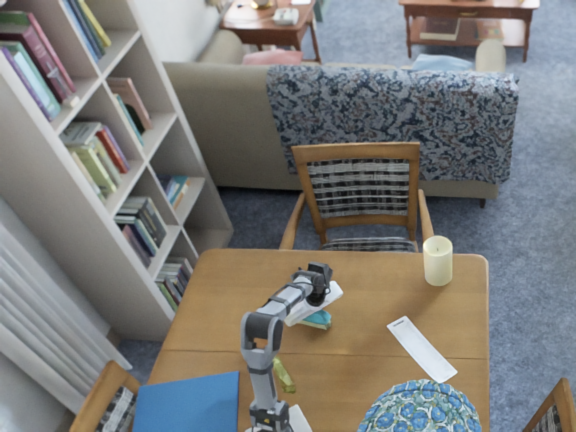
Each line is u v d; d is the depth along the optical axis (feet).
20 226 6.949
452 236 10.335
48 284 6.880
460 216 10.651
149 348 8.885
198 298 6.306
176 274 8.832
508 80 8.610
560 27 14.974
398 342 5.934
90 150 6.724
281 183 10.426
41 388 7.447
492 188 10.131
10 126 5.768
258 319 4.360
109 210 7.023
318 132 9.385
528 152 11.800
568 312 9.271
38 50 5.863
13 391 6.996
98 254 7.325
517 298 9.453
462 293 6.330
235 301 6.277
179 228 8.564
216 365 5.774
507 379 8.514
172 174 9.251
